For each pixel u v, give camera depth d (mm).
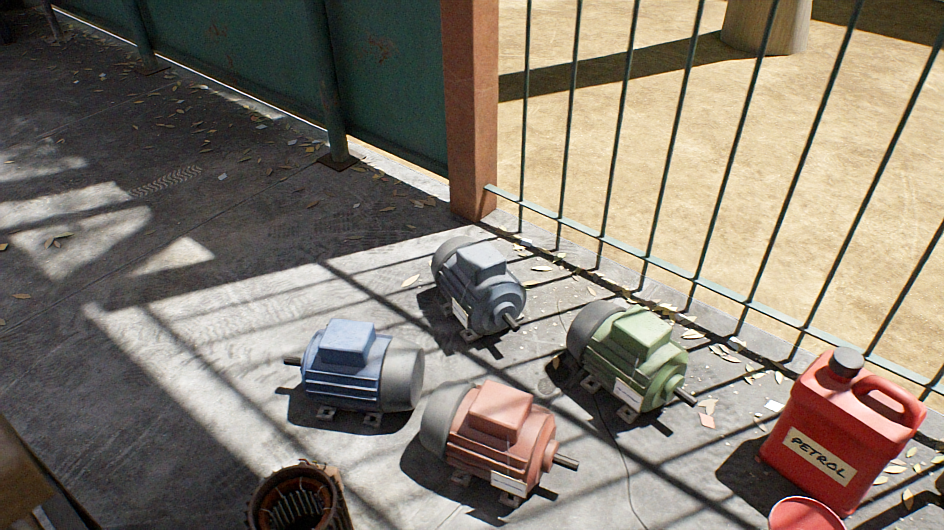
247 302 1521
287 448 1203
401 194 1865
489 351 1386
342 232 1731
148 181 1957
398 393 1167
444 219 1768
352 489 1135
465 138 1591
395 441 1212
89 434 1231
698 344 1390
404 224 1754
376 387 1171
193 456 1191
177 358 1385
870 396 978
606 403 1272
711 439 1200
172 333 1444
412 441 1212
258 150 2091
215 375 1346
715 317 1453
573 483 1136
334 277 1586
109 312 1502
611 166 1388
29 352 1404
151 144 2143
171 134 2195
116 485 1144
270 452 1197
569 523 1078
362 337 1171
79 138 2193
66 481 1150
